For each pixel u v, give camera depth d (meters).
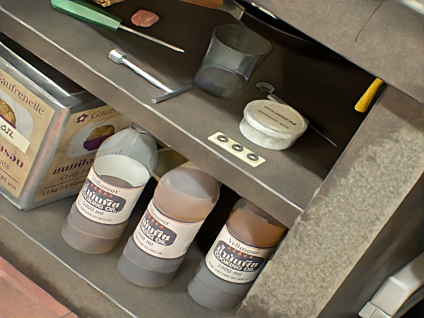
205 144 1.446
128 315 1.586
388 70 1.144
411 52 1.122
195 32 1.692
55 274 1.646
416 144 1.192
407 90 1.140
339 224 1.289
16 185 1.679
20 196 1.682
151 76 1.526
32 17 1.574
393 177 1.224
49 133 1.595
